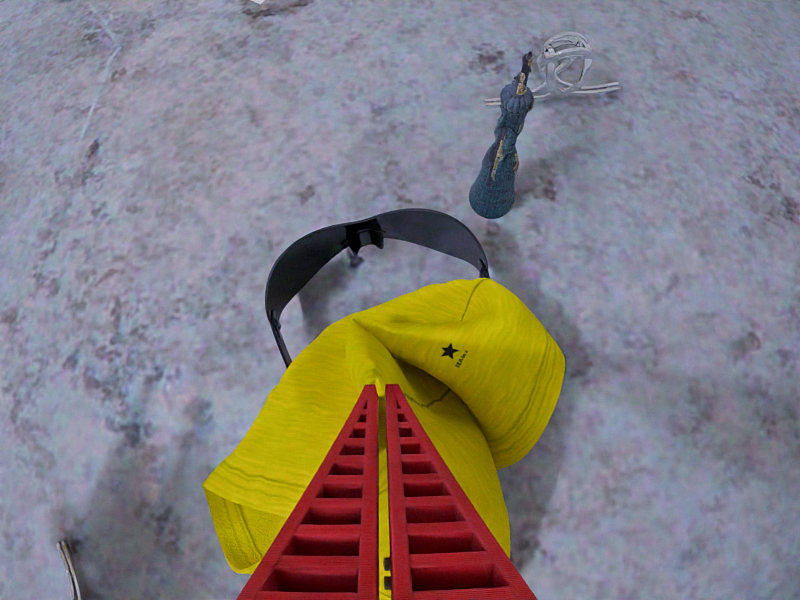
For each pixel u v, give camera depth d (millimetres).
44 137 385
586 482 280
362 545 79
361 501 92
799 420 281
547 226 333
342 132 366
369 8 407
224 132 372
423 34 394
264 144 366
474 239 279
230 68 394
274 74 388
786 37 385
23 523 284
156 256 341
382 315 298
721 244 323
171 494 289
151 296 332
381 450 142
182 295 331
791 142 348
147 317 327
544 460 286
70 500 289
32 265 345
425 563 75
